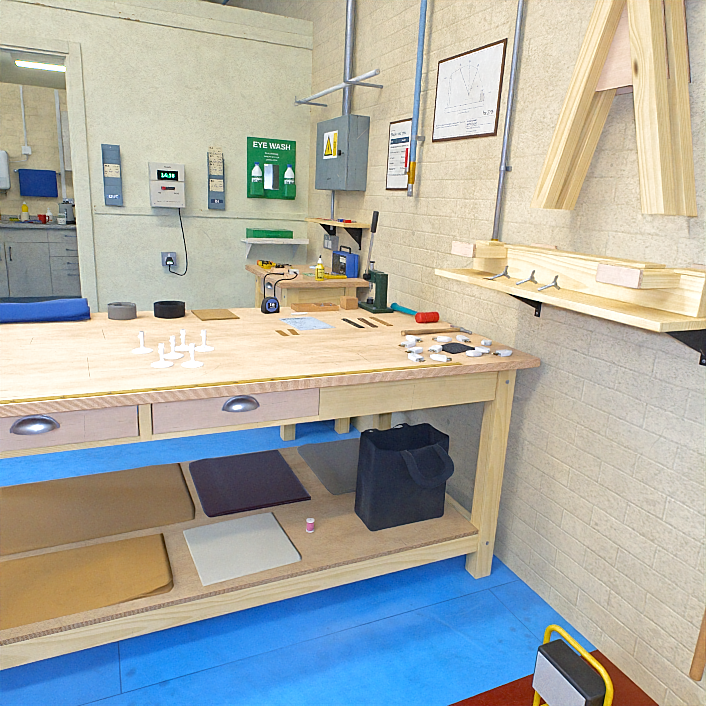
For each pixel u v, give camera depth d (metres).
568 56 1.744
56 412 1.353
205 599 1.653
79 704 1.500
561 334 1.840
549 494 1.935
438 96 2.385
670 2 1.350
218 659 1.667
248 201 3.748
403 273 2.761
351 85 3.113
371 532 1.991
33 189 6.226
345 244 3.377
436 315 2.331
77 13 3.114
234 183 3.682
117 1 3.175
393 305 2.533
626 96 1.566
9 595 1.596
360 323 2.256
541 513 1.977
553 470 1.911
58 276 6.088
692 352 1.436
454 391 1.836
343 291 3.099
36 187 6.233
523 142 1.946
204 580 1.694
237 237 3.778
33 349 1.676
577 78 1.522
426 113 2.489
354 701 1.551
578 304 1.314
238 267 3.831
